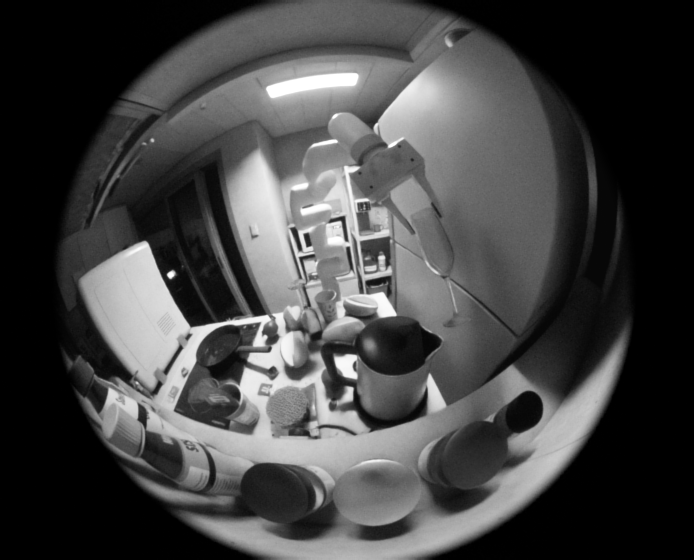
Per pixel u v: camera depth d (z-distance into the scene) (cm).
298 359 41.7
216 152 93.4
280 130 125.6
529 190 9.2
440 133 19.6
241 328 64.5
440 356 40.2
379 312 62.1
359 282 240.7
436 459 6.0
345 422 28.7
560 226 6.8
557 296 14.5
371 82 62.6
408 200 42.4
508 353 16.6
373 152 24.2
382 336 23.8
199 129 59.9
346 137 24.4
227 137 89.5
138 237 102.4
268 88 49.6
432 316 43.3
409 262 53.0
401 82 58.9
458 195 23.0
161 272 288.1
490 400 12.7
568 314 13.9
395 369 18.8
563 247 8.7
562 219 6.4
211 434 12.5
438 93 13.2
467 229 23.6
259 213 131.0
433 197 24.1
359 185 27.2
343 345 25.8
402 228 52.0
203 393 22.0
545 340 14.3
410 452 11.0
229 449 11.2
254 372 43.8
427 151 25.9
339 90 72.7
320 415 30.9
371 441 13.5
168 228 316.2
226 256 154.7
